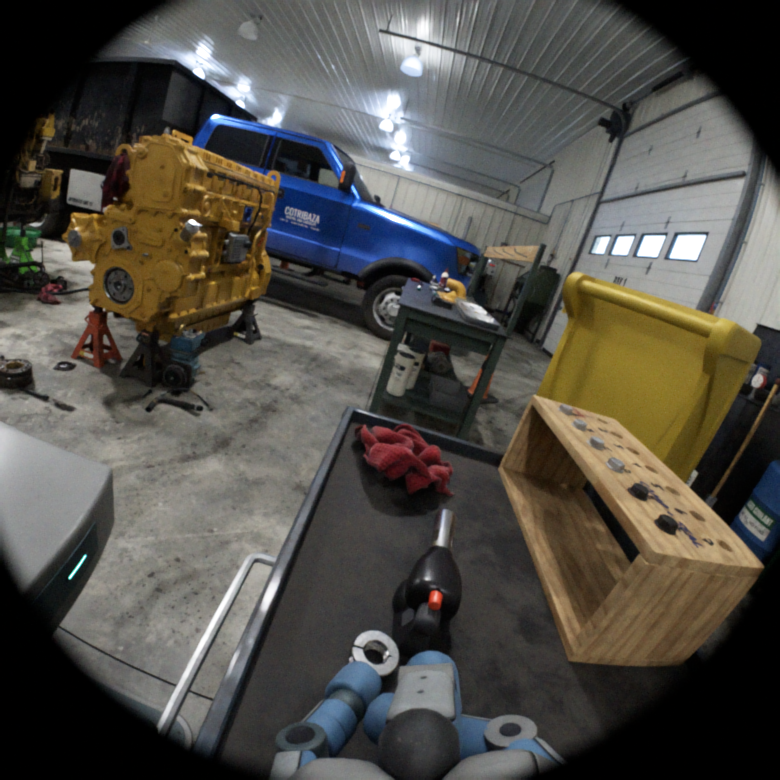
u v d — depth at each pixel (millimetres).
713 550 290
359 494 465
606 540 495
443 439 639
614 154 6275
